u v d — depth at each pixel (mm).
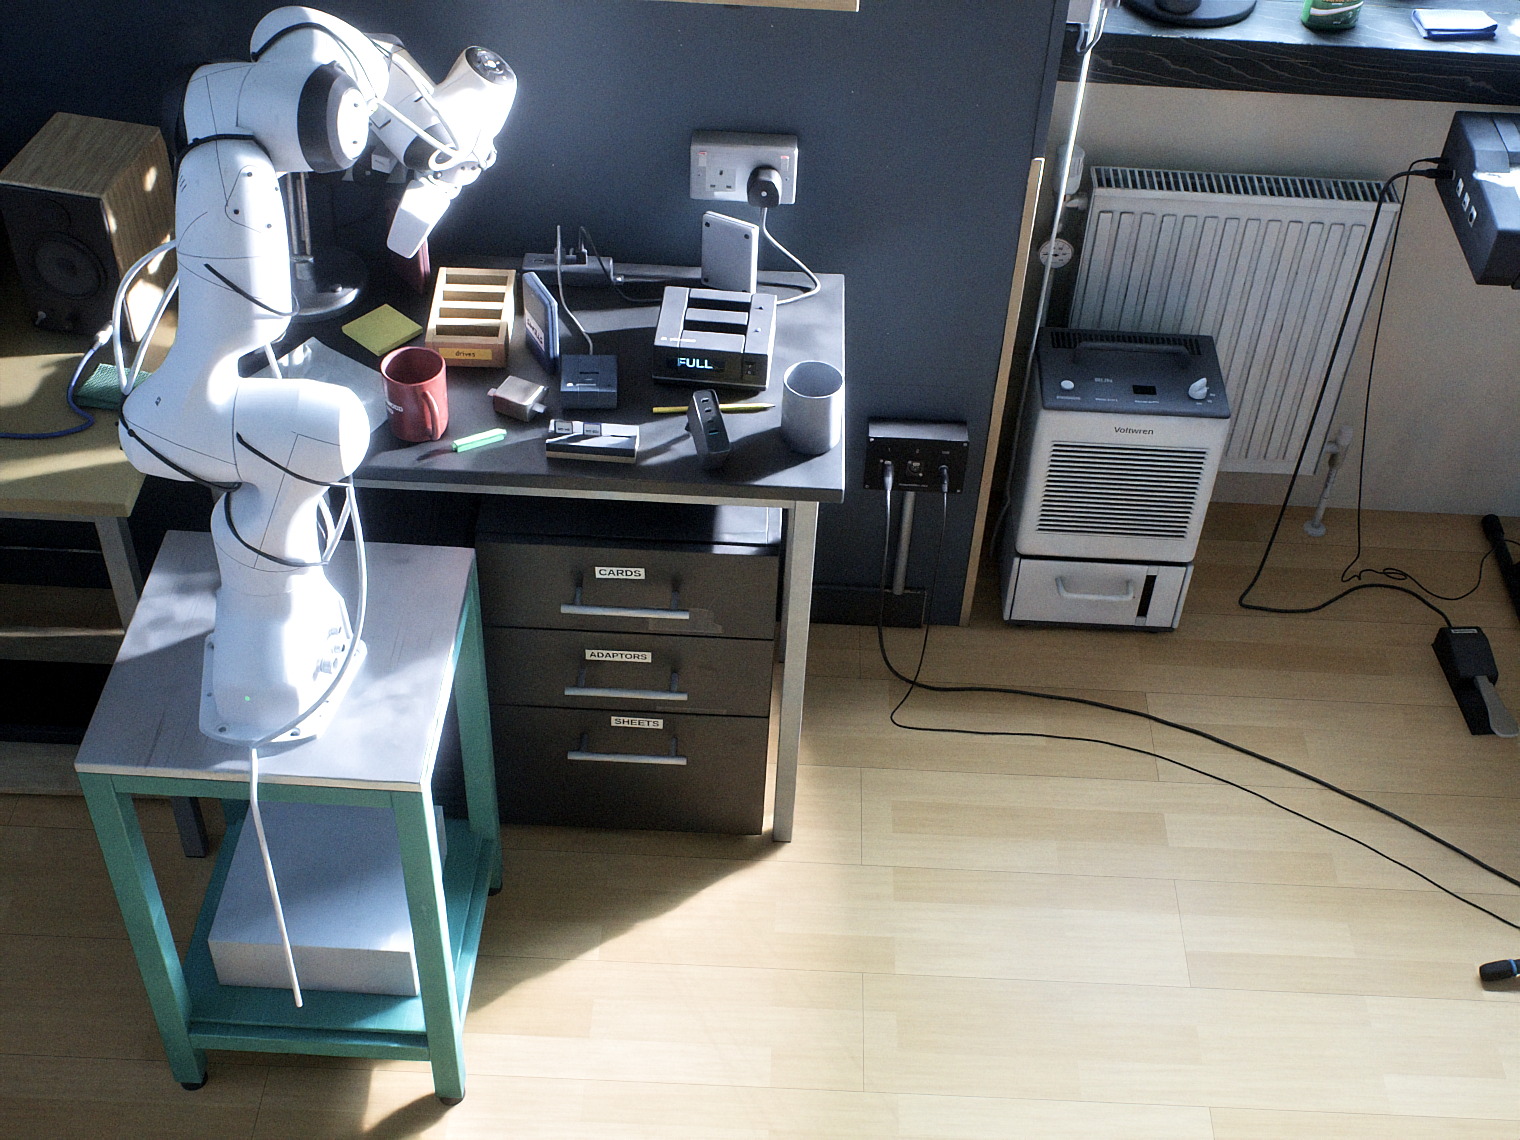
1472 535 3541
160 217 2558
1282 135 3040
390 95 2329
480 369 2546
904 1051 2689
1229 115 3018
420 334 2595
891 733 3118
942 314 2853
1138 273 3111
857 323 2867
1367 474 3521
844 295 2833
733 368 2511
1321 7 2792
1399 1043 2738
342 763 2141
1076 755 3103
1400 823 3033
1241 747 3125
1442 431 3448
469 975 2588
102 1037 2643
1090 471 3041
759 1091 2632
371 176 2622
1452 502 3564
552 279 2684
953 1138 2595
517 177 2705
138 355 2024
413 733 2178
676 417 2494
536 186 2714
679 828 2901
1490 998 2801
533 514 2538
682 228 2758
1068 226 3165
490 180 2709
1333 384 3264
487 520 2525
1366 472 3518
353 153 1980
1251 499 3569
